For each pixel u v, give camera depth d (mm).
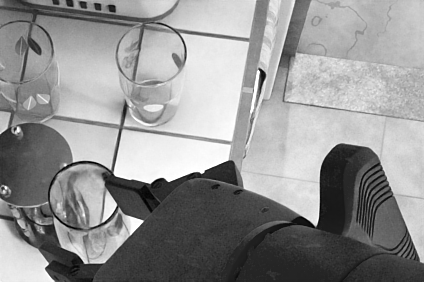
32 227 838
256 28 874
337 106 1787
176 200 510
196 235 472
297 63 1816
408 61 1798
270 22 1000
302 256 400
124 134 860
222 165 540
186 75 868
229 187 494
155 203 550
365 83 1793
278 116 1797
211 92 861
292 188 1761
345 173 418
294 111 1796
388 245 445
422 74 1786
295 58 1819
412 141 1760
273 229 433
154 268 472
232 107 856
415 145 1757
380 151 1761
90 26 889
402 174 1747
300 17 1670
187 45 875
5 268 841
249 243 426
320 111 1791
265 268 409
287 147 1781
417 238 1716
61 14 897
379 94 1785
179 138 854
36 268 838
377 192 428
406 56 1800
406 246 452
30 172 705
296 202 1754
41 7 874
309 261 396
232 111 855
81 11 867
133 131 860
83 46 885
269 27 999
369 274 376
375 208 431
